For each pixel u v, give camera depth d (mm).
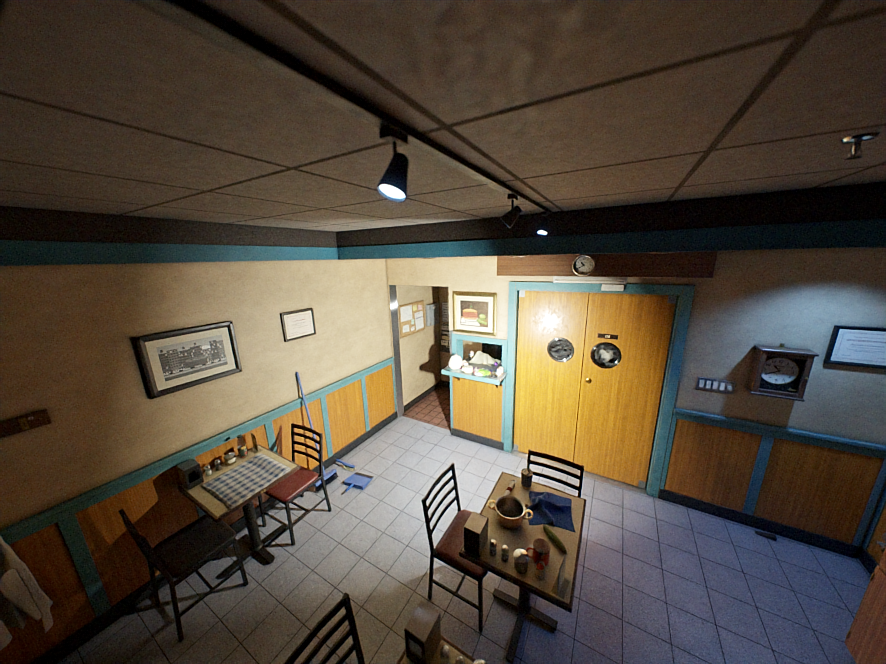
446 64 496
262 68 464
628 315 2846
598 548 2510
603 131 780
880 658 1568
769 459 2512
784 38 453
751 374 2435
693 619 2009
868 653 1636
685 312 2569
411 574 2337
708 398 2637
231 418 2601
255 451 2675
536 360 3394
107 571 2018
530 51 469
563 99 615
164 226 2086
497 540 1784
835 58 503
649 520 2762
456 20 404
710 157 1014
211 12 377
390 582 2282
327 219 2320
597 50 470
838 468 2317
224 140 783
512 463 3565
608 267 2579
